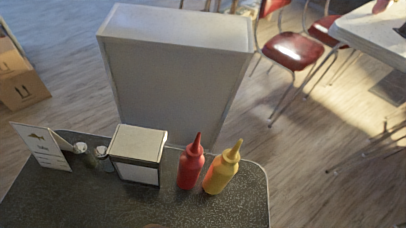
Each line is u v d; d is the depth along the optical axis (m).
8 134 1.507
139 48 0.840
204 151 1.455
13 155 1.418
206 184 0.461
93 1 2.569
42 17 2.348
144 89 1.037
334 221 1.236
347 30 0.887
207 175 0.440
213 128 1.228
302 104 1.733
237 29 0.846
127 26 0.839
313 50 1.271
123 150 0.367
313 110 1.700
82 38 2.153
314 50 1.272
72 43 2.104
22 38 2.129
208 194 0.491
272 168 1.412
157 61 0.880
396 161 1.464
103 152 0.434
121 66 0.934
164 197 0.485
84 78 1.837
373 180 1.383
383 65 2.033
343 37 0.910
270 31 2.306
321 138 1.554
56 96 1.715
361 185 1.362
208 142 1.370
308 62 1.224
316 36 1.448
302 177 1.382
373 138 1.509
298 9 2.583
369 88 1.854
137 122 1.299
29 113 1.614
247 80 1.873
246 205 0.479
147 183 0.468
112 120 1.597
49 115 1.609
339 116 1.672
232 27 0.853
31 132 0.414
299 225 1.220
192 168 0.383
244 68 0.827
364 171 1.416
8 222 0.448
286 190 1.332
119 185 0.498
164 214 0.464
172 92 1.025
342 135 1.573
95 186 0.495
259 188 0.502
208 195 0.490
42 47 2.058
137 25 0.844
